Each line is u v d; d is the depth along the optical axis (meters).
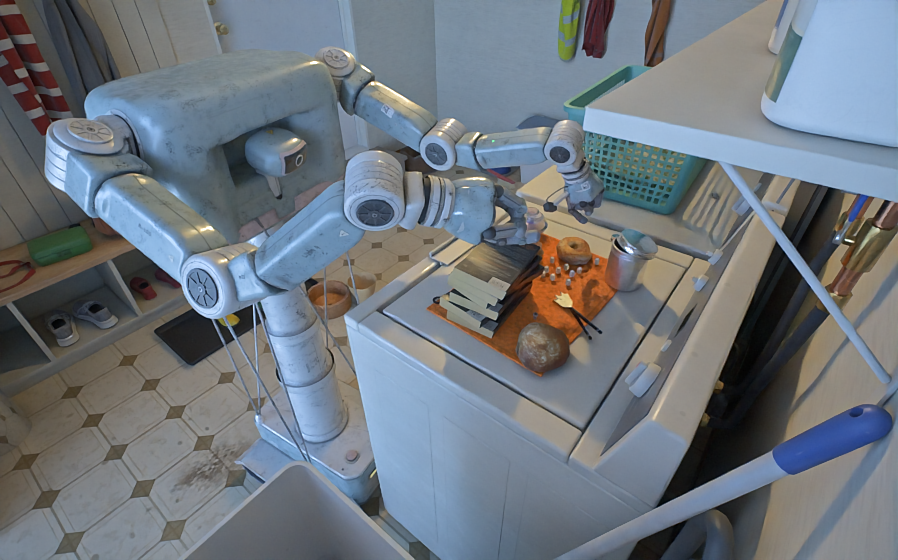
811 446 0.397
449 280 0.904
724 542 0.491
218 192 0.829
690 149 0.324
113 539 1.496
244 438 1.784
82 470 1.688
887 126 0.275
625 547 0.745
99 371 2.065
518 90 3.414
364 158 0.505
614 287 1.035
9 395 1.947
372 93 1.049
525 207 0.557
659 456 0.594
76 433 1.813
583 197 0.974
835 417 0.387
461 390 0.832
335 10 2.982
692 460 1.684
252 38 2.637
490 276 0.857
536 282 1.061
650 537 1.476
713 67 0.443
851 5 0.259
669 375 0.645
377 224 0.515
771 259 1.732
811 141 0.294
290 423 1.555
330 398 1.420
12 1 1.713
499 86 3.498
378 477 1.402
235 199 0.897
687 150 0.325
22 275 1.880
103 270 2.213
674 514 0.530
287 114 0.900
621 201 1.360
